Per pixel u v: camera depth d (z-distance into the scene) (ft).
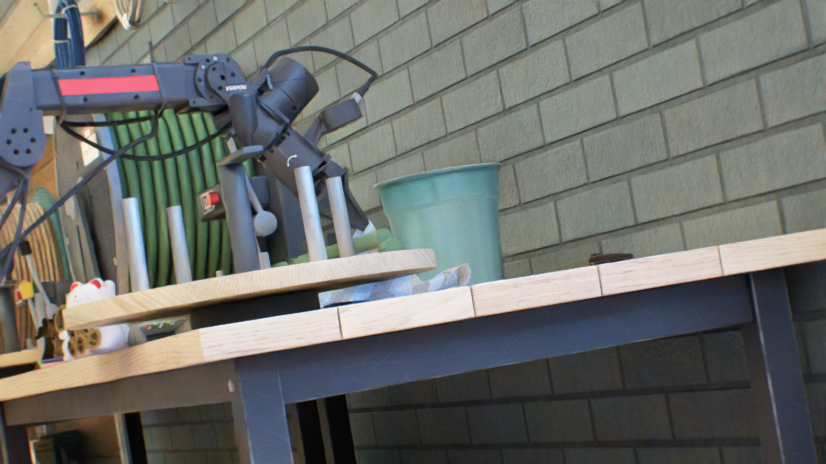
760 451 7.213
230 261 9.898
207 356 5.781
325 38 11.059
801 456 6.557
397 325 5.988
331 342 6.079
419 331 6.177
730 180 7.142
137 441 16.172
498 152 9.044
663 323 6.465
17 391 9.013
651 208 7.736
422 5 9.653
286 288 6.523
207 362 6.160
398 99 10.134
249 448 5.934
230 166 6.978
